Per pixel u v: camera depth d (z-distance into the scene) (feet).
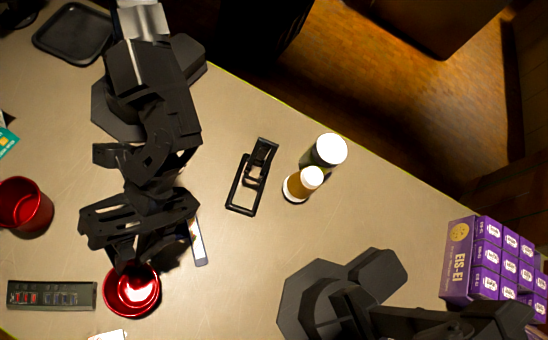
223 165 2.170
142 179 1.019
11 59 1.957
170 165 1.085
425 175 6.979
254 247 2.021
